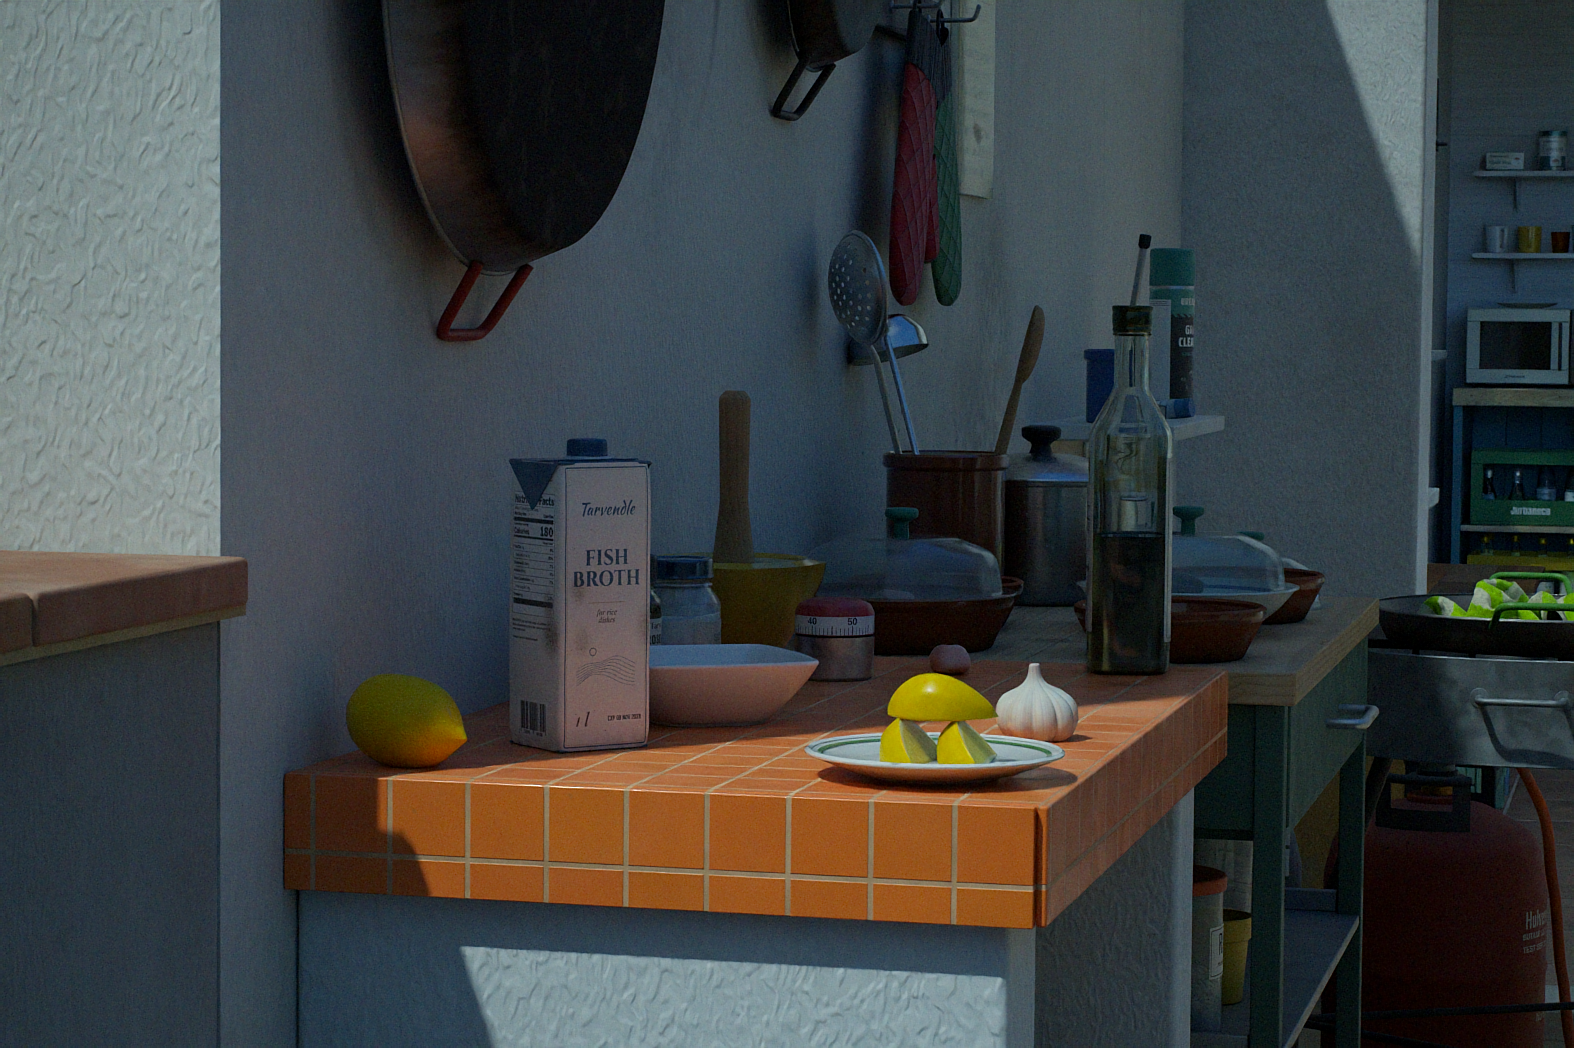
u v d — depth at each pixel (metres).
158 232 2.041
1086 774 2.172
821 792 2.076
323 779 2.135
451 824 2.116
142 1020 1.954
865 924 2.074
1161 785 2.472
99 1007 1.900
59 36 2.050
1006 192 4.354
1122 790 2.299
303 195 2.152
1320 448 5.809
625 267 2.805
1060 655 3.018
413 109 2.214
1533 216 12.193
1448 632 3.948
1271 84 5.796
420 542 2.365
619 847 2.090
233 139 2.047
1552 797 8.339
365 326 2.258
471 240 2.325
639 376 2.850
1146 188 5.467
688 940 2.102
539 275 2.596
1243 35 5.803
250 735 2.092
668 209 2.919
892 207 3.540
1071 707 2.334
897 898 2.049
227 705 2.058
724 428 2.813
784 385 3.308
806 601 2.709
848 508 3.572
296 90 2.137
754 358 3.199
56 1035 1.850
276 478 2.121
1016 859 2.030
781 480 3.305
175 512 2.048
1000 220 4.320
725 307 3.099
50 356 2.062
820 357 3.442
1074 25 4.800
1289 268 5.805
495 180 2.272
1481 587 4.022
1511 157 12.059
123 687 1.920
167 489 2.049
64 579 1.855
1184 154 5.838
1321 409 5.805
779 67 3.261
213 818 2.042
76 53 2.048
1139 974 2.752
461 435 2.439
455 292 2.365
